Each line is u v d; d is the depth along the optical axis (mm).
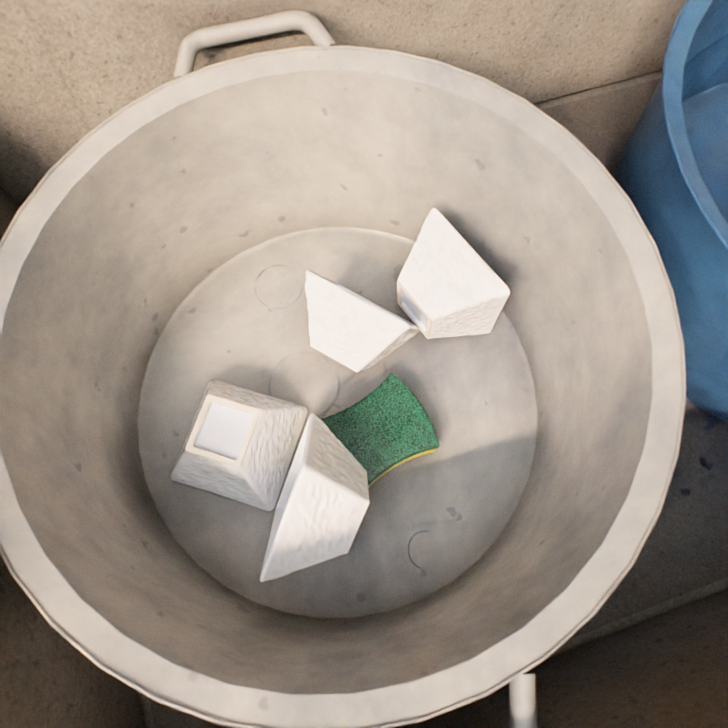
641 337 298
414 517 419
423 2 390
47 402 327
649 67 538
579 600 249
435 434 411
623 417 305
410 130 379
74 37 336
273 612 389
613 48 496
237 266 484
